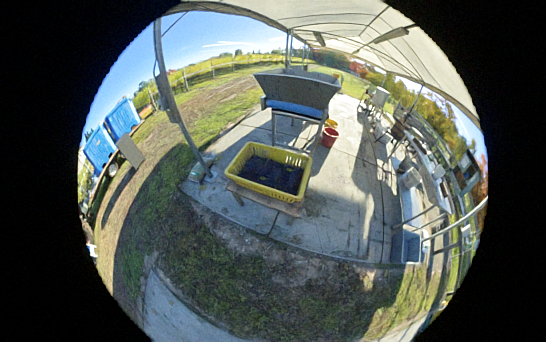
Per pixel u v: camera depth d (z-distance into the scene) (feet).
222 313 2.040
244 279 2.942
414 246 2.938
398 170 4.644
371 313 1.884
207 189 4.645
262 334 1.714
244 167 3.494
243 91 12.196
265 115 8.272
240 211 4.259
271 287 2.867
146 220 3.282
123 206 3.166
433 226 3.478
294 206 3.034
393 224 4.078
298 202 3.101
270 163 3.611
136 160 4.559
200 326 1.409
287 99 2.813
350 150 6.636
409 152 8.054
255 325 1.953
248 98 10.483
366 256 3.401
